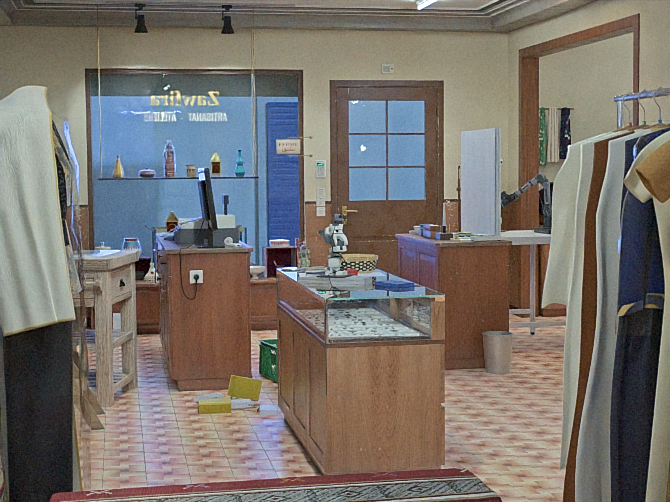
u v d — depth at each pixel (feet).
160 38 34.576
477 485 10.385
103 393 22.854
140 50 34.490
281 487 10.378
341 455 16.659
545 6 31.215
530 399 23.236
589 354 12.475
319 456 17.202
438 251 26.470
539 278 36.095
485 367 26.350
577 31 31.080
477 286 26.694
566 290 13.223
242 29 35.011
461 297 26.640
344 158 35.853
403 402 16.780
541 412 21.998
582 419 12.042
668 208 10.906
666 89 12.275
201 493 10.211
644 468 11.823
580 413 12.558
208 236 24.649
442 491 10.205
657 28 26.505
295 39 35.330
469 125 36.530
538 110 35.507
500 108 36.683
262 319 33.507
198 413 22.208
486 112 36.606
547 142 36.798
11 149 11.461
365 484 10.451
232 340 24.508
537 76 35.430
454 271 26.568
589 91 37.199
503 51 36.579
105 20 33.487
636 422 11.803
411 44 36.012
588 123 37.264
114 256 23.172
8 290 11.516
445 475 10.729
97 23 32.987
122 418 21.825
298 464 18.299
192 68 34.809
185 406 22.879
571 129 37.170
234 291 24.448
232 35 34.967
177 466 18.245
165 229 34.081
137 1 32.745
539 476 17.450
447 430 20.563
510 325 29.314
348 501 9.927
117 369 27.223
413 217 36.390
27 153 11.494
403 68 36.015
